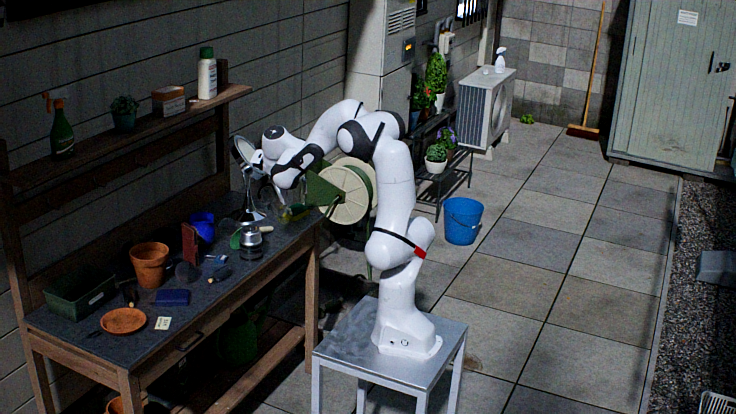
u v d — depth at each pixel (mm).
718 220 5310
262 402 3195
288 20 3525
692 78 5736
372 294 3812
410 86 4581
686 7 5553
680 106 5859
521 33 7021
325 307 3815
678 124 5920
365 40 4096
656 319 3990
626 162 6241
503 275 4373
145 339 2187
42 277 2284
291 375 3380
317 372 2195
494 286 4247
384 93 4216
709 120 5791
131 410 2147
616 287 4299
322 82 4004
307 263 3160
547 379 3448
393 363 2140
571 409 3243
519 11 6949
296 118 3825
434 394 3313
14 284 2193
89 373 2176
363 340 2240
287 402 3199
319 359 2173
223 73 3003
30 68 2138
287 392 3264
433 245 4682
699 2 5489
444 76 5198
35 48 2142
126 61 2548
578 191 5659
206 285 2506
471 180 5733
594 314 4009
